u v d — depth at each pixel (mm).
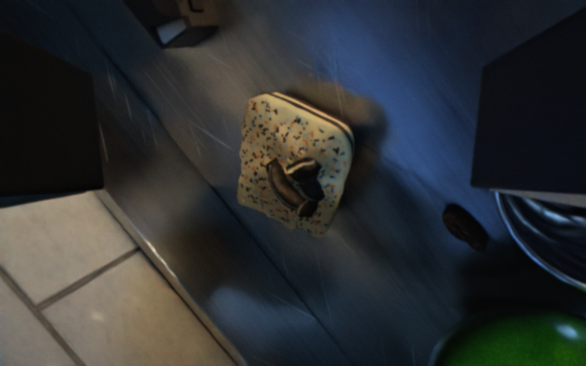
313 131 207
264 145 230
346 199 264
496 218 218
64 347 221
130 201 272
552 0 162
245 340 283
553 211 171
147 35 286
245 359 276
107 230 267
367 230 268
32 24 284
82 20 314
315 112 222
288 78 243
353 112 232
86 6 304
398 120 220
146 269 273
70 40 300
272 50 239
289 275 333
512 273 228
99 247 258
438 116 208
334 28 214
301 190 232
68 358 219
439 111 206
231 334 278
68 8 313
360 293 299
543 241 141
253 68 253
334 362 332
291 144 218
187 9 228
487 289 242
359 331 321
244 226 332
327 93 234
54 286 230
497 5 172
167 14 229
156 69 298
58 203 253
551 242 144
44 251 235
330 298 320
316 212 233
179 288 272
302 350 314
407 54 201
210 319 273
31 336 212
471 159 209
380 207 253
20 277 221
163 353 255
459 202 224
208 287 283
